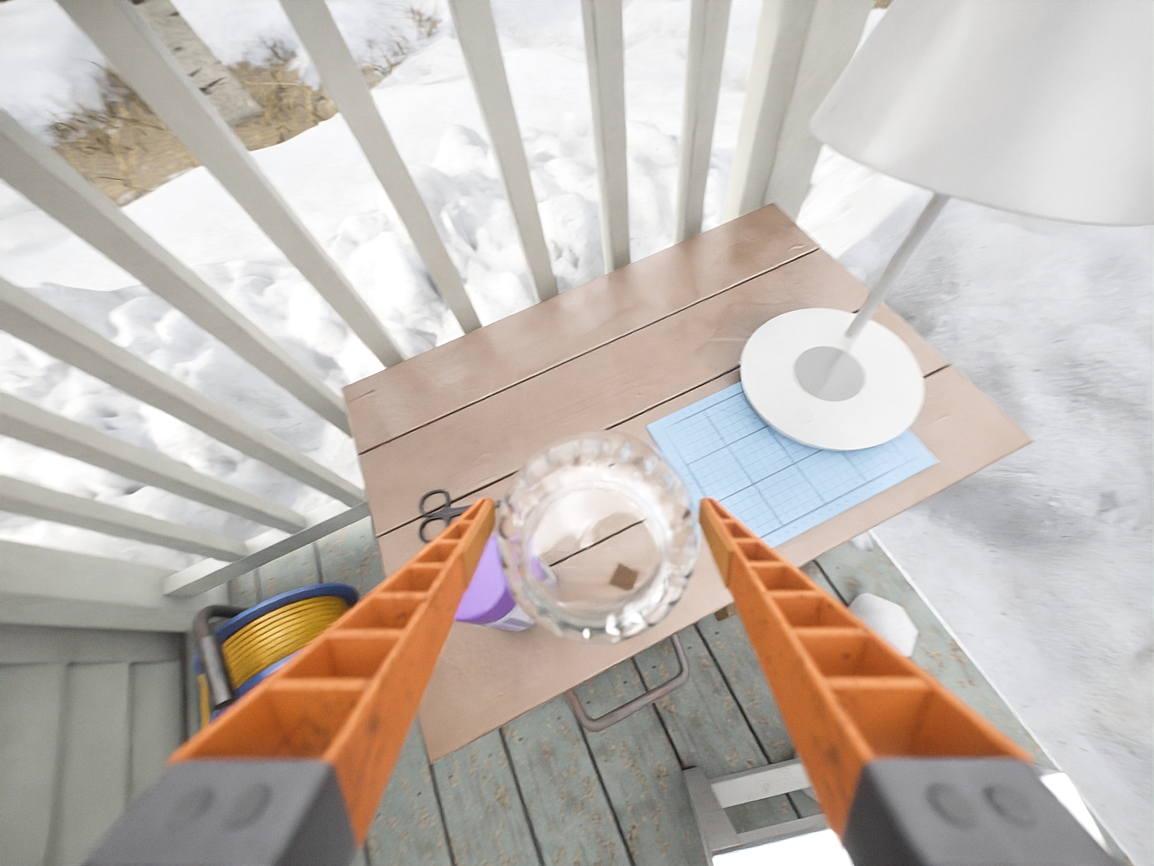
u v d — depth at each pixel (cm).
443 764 81.2
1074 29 17.5
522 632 41.4
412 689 8.6
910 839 5.2
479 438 51.1
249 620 69.9
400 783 80.6
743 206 70.0
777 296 55.7
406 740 83.5
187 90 33.4
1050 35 17.8
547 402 52.3
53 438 50.7
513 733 82.3
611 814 75.6
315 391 61.5
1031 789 5.6
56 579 69.6
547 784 78.3
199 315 46.7
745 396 49.5
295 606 73.5
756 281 57.2
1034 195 19.9
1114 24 17.0
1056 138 18.9
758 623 9.8
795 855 42.3
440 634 10.1
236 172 38.5
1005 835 5.1
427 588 11.1
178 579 86.0
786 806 73.6
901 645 77.1
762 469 45.6
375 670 8.7
